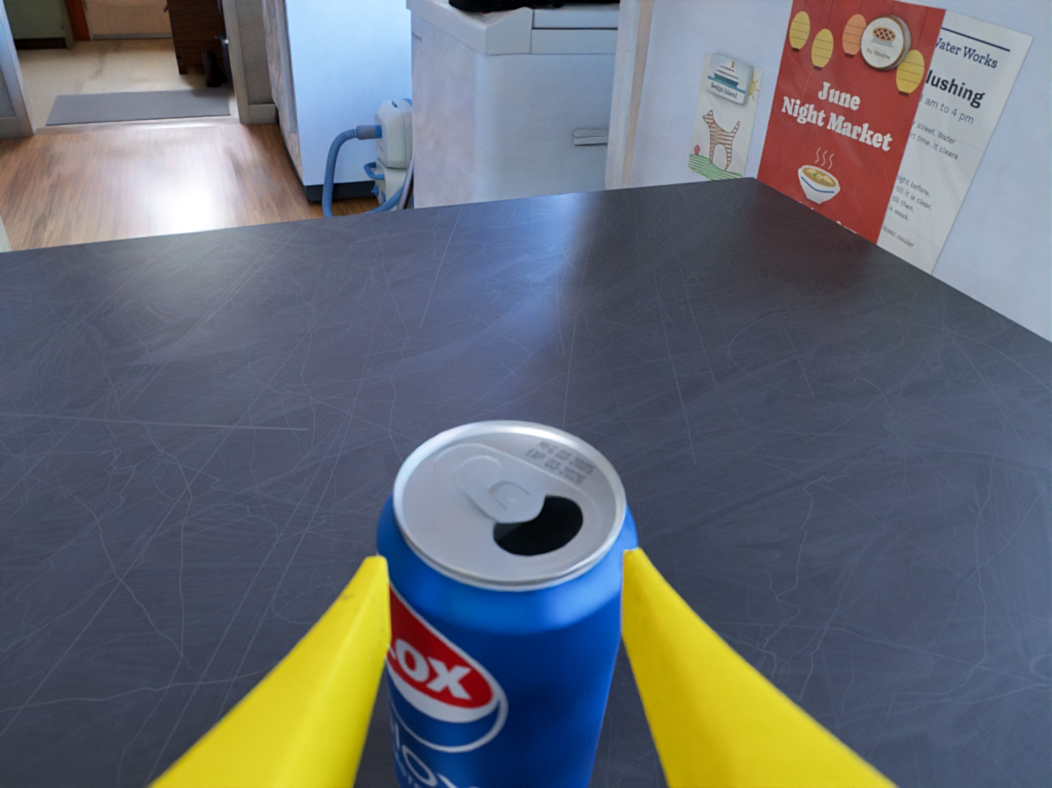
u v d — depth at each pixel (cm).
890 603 31.4
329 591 30.0
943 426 42.4
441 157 182.4
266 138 361.6
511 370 44.1
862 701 27.5
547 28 150.3
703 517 35.0
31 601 28.5
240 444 37.0
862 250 62.9
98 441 36.4
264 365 42.8
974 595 32.1
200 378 41.3
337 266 53.6
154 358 42.6
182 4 434.1
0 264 50.6
